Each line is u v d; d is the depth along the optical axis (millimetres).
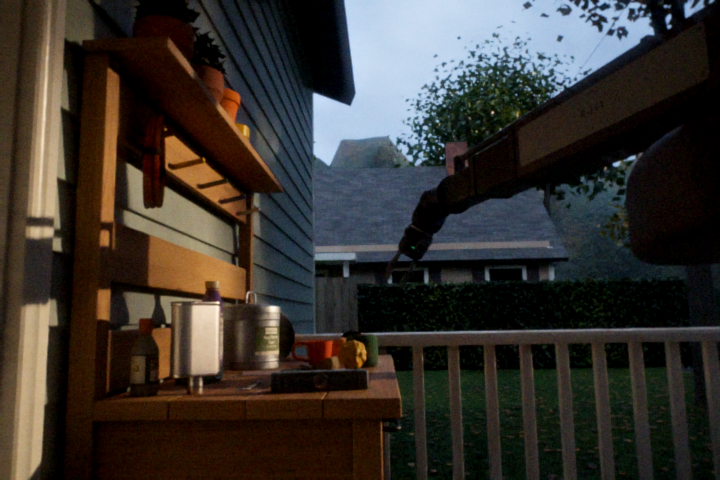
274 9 2948
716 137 428
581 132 769
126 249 1079
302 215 3853
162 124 1133
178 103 1233
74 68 995
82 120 977
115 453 910
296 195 3572
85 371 918
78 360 921
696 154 436
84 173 964
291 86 3509
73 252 963
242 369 1432
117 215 1146
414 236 1320
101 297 944
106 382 954
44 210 823
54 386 901
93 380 916
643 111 665
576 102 781
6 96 817
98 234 948
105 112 978
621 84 699
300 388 977
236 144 1525
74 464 899
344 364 1350
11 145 807
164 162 1177
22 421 769
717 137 428
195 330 968
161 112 1284
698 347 6442
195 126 1379
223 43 1967
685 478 1941
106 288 962
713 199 425
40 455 797
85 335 926
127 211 1195
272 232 2759
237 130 1448
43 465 867
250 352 1437
